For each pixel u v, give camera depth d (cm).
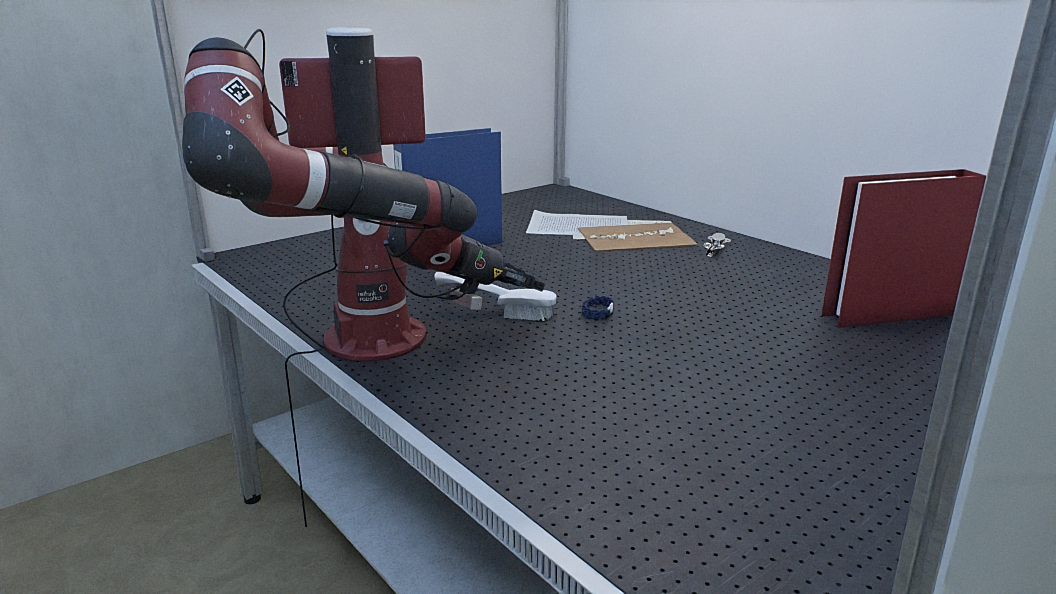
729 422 130.0
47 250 218.7
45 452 234.8
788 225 213.5
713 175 229.0
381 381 142.8
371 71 138.4
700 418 131.1
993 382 54.8
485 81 249.6
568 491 112.3
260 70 117.4
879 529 105.2
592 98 260.2
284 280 190.4
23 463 232.0
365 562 210.5
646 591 94.3
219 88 107.0
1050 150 48.9
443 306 175.6
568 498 110.8
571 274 194.9
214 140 104.1
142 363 243.8
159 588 202.5
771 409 134.0
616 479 115.1
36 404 229.2
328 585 202.7
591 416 131.5
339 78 137.0
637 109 245.8
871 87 187.1
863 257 160.2
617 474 116.5
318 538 219.5
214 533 221.8
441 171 201.4
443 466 118.5
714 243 212.4
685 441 124.6
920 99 179.2
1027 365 58.6
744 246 215.6
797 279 192.0
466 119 249.2
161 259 237.8
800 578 96.6
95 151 218.4
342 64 135.8
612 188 263.0
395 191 122.0
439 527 187.5
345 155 142.2
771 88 207.6
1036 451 68.0
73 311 227.4
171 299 243.2
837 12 189.2
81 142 215.8
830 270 166.7
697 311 173.3
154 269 237.4
